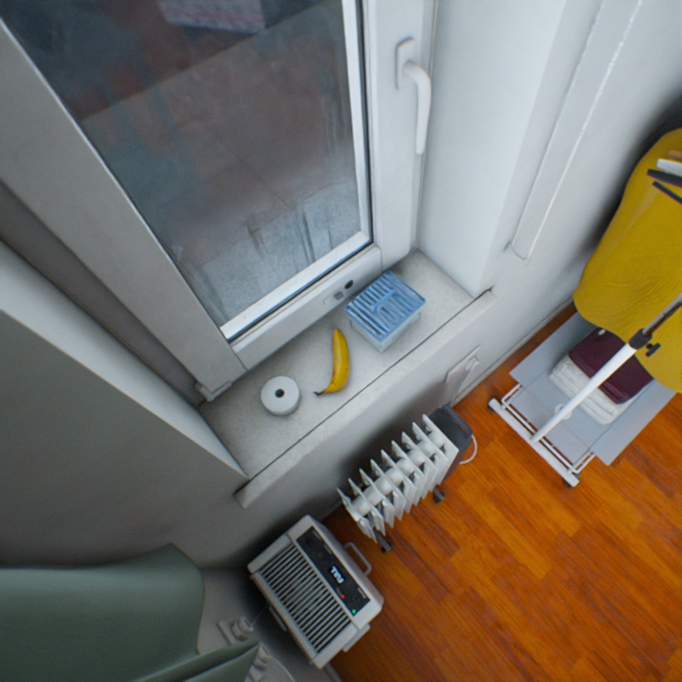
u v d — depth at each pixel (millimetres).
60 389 430
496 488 1799
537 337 2066
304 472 1172
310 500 1434
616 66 747
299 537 1264
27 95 415
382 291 1018
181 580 690
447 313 1094
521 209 907
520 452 1856
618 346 1661
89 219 529
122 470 597
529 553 1702
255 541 1330
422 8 638
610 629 1602
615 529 1735
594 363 1640
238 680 703
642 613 1622
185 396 936
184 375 893
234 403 1004
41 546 595
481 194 858
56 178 476
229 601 1167
